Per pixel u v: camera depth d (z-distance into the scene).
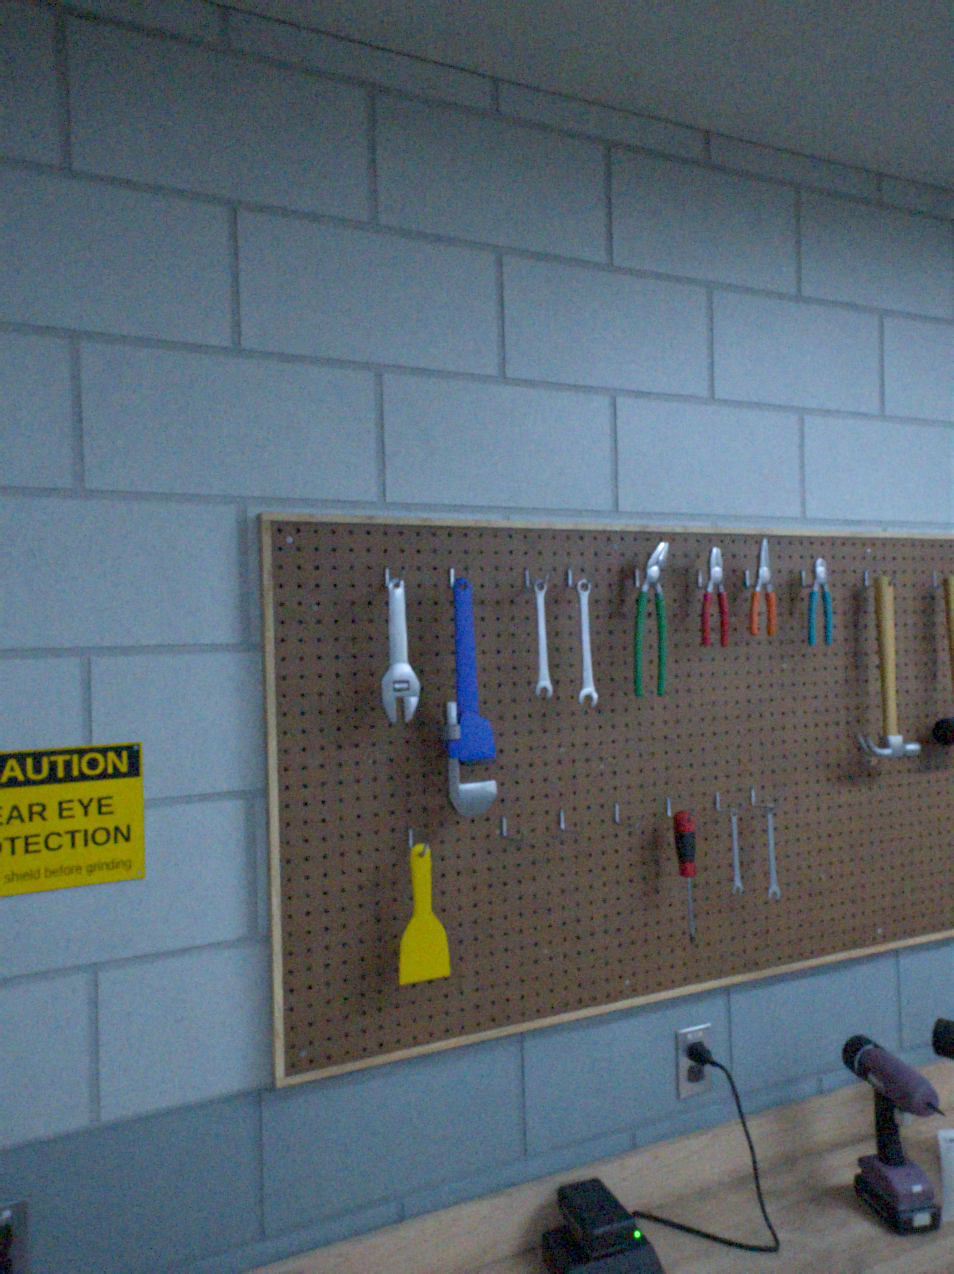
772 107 1.517
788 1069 1.643
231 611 1.243
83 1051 1.165
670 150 1.548
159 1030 1.203
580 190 1.475
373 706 1.299
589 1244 1.288
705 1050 1.529
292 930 1.250
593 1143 1.476
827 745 1.655
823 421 1.689
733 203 1.603
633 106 1.499
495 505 1.409
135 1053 1.191
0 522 1.129
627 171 1.512
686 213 1.561
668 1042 1.537
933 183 1.796
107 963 1.179
